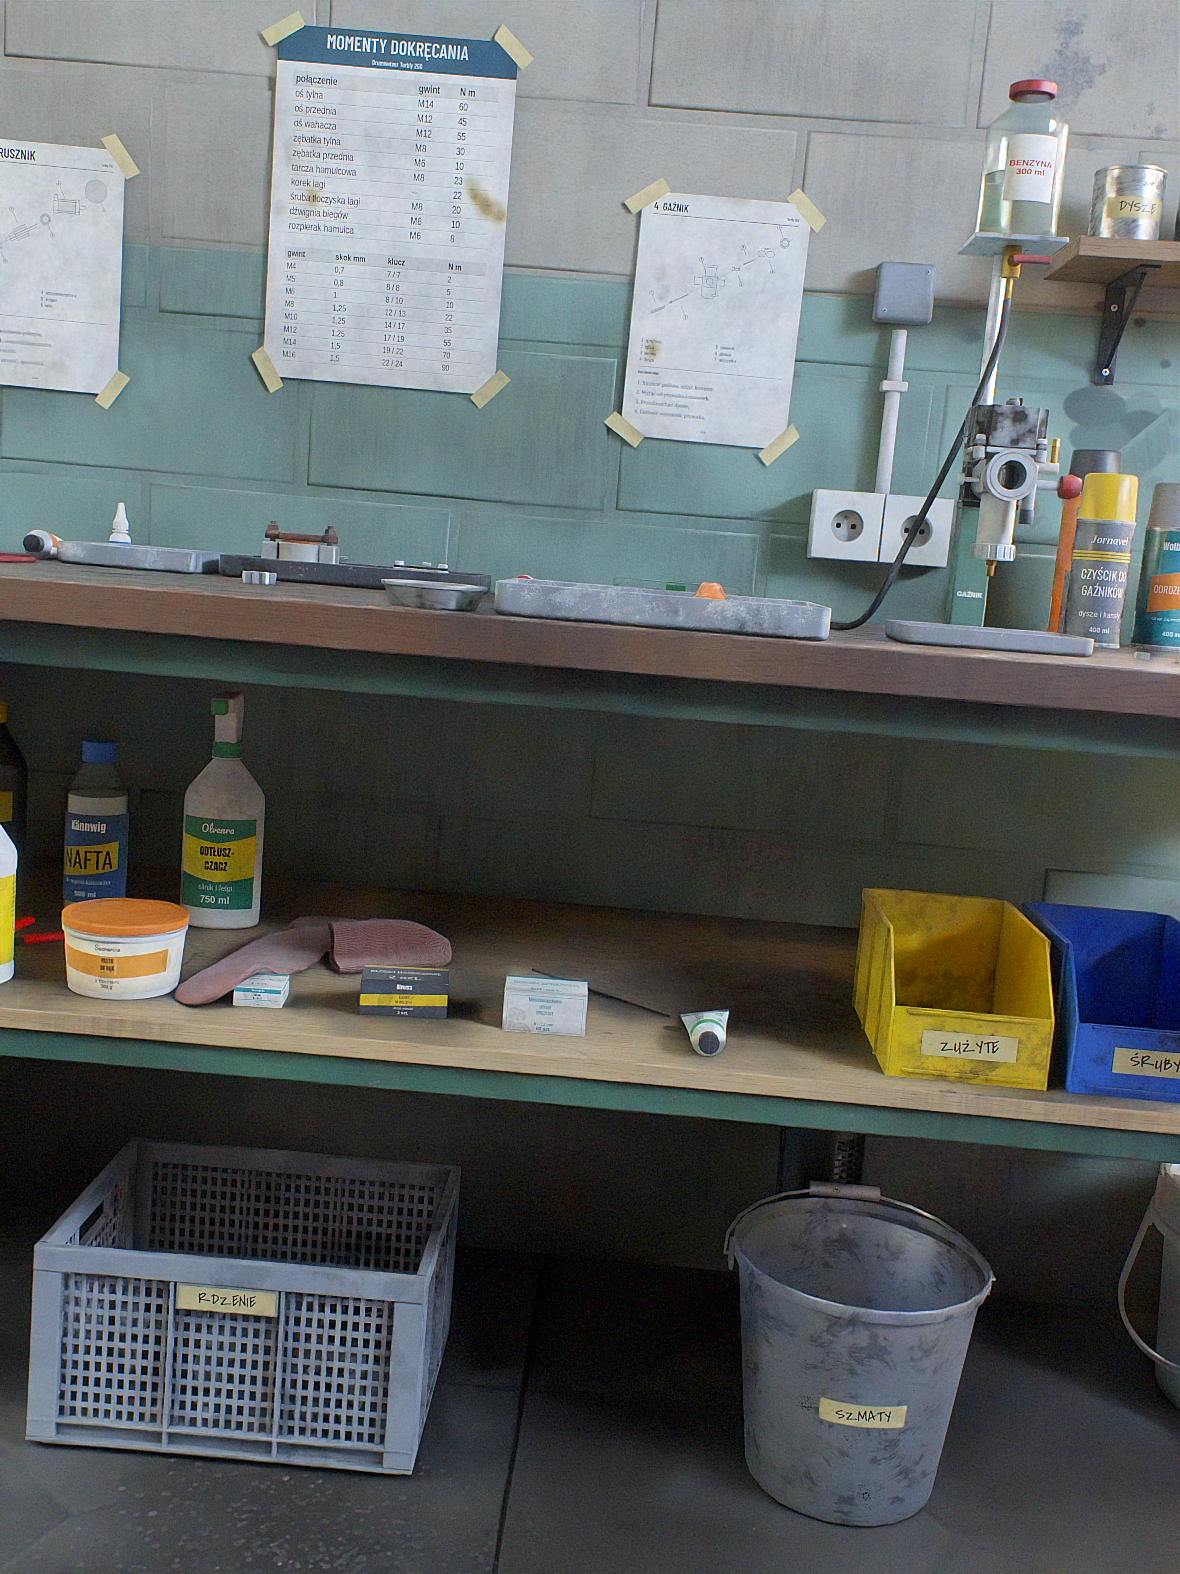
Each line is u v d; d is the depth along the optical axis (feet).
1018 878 6.749
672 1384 6.061
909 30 6.282
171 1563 4.818
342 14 6.362
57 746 6.838
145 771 6.839
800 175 6.381
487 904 6.634
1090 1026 4.748
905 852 6.757
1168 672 4.396
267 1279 5.218
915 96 6.315
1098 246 5.866
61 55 6.430
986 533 4.993
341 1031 4.795
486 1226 7.072
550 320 6.500
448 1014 5.052
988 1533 5.300
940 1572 5.073
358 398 6.572
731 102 6.346
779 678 4.441
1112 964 5.479
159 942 4.949
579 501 6.594
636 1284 6.857
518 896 6.848
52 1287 5.253
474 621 4.453
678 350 6.475
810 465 6.538
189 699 6.786
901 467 6.525
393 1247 6.194
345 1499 5.190
